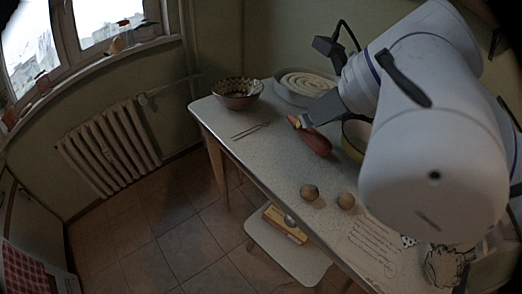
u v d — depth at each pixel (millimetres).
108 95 673
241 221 1003
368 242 224
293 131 407
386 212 74
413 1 208
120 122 770
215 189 1149
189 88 1028
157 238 883
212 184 1176
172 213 1007
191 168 1264
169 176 1203
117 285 625
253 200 1104
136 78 741
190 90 1043
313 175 319
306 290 724
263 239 514
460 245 143
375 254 208
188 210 1031
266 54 940
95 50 530
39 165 458
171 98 984
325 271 437
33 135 367
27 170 375
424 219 53
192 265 802
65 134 509
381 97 86
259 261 842
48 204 580
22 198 317
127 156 914
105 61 499
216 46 942
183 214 1010
